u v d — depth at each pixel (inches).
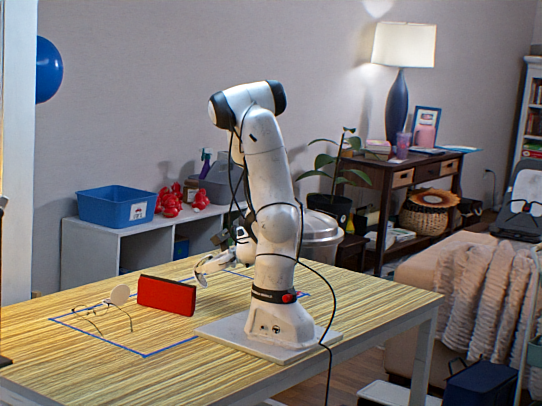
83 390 89.30
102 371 93.96
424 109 270.35
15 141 111.47
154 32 183.52
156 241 179.96
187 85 194.60
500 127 331.11
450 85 292.25
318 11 226.46
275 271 101.90
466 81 300.81
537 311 155.89
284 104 102.21
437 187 300.82
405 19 260.86
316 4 225.16
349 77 244.18
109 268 167.77
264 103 101.43
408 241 252.25
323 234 174.69
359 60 246.28
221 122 101.60
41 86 143.16
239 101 101.03
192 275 127.49
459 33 289.36
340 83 241.35
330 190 248.91
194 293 110.81
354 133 252.35
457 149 262.51
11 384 90.79
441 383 170.88
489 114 321.00
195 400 88.49
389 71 260.08
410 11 262.12
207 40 196.52
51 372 93.02
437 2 273.61
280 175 99.57
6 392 92.16
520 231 303.87
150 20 181.93
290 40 219.94
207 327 106.07
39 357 96.59
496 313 159.63
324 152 242.45
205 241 191.75
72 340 101.72
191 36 192.30
